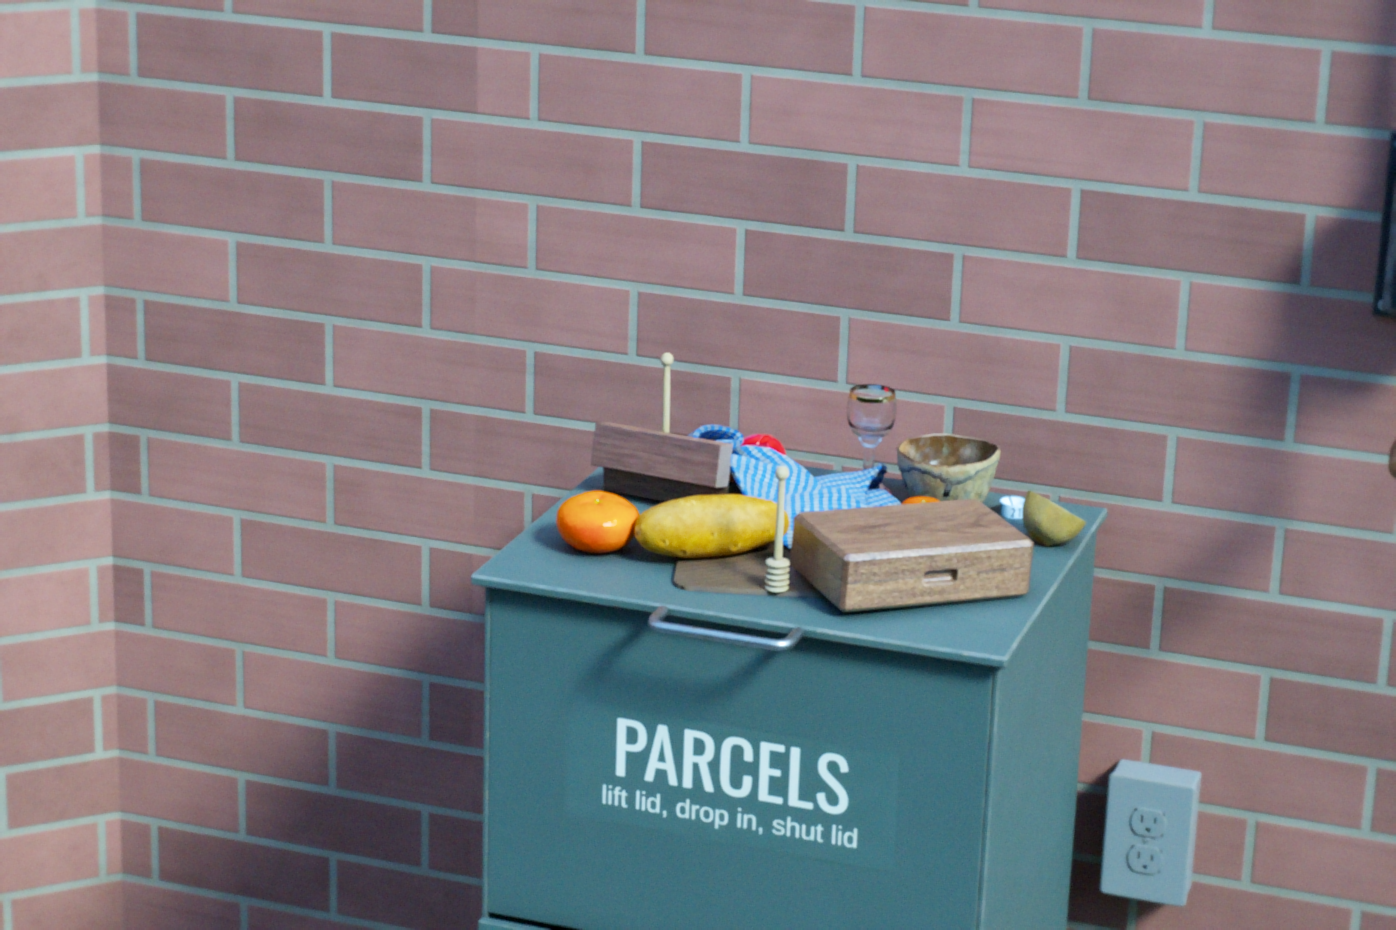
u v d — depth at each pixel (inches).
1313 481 115.15
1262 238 113.07
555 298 122.94
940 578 105.91
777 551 106.25
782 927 108.42
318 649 131.33
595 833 109.74
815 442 121.16
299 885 135.22
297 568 130.48
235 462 129.93
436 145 122.64
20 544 131.33
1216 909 121.52
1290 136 111.64
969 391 118.47
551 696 108.67
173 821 136.38
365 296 125.64
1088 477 117.95
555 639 107.95
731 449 112.88
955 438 116.01
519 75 120.62
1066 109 114.01
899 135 116.36
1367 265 112.12
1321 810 118.88
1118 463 117.40
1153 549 117.96
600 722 108.32
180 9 124.51
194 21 124.47
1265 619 117.34
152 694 134.75
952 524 107.44
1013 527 107.56
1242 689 118.47
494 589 108.14
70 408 130.46
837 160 117.44
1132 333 115.71
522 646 108.46
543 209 121.97
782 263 119.39
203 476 130.64
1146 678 119.60
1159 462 116.86
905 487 114.34
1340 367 113.55
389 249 124.67
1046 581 108.75
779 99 117.47
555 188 121.54
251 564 131.16
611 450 114.59
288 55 123.57
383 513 128.36
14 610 132.12
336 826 133.69
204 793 135.40
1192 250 114.04
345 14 122.24
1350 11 109.65
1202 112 112.41
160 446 130.89
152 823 136.77
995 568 106.24
